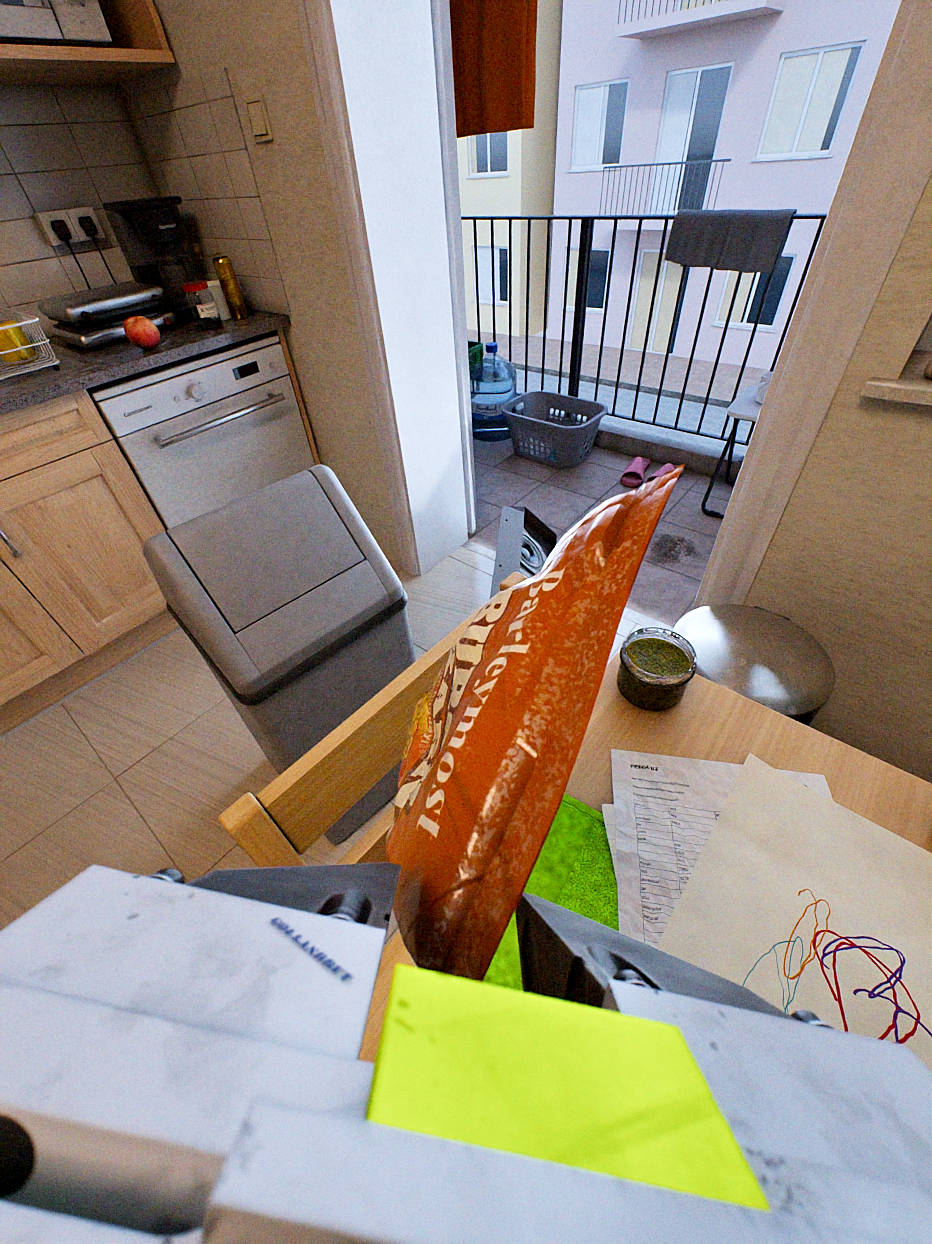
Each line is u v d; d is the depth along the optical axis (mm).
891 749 1105
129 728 1558
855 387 798
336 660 919
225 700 1612
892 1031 368
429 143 1277
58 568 1444
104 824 1332
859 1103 57
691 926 426
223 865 1230
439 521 1950
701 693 607
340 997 56
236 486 1741
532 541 1942
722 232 1883
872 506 873
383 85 1133
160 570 771
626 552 134
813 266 751
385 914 83
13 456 1266
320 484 905
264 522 846
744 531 1032
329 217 1294
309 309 1544
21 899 1207
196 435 1571
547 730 129
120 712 1608
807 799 502
